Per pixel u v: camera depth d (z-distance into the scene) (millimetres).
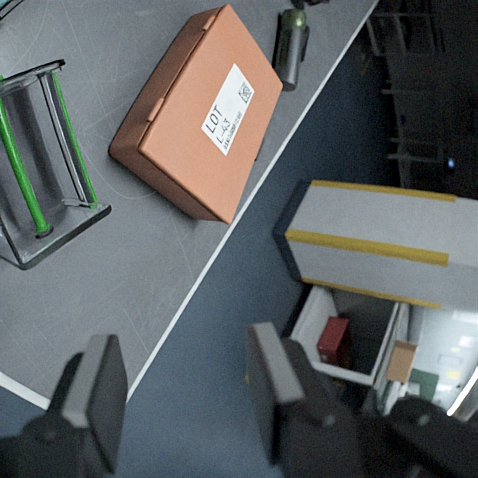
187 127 303
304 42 488
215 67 317
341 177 3233
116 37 274
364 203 2158
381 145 4436
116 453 78
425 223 1882
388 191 2138
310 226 2209
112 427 80
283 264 2509
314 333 2718
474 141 4286
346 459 51
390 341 2139
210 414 2072
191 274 418
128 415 1516
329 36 644
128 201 328
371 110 3898
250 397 2457
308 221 2242
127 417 1511
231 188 369
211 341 1960
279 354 86
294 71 469
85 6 238
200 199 335
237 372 2245
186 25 331
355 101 3369
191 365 1848
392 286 2115
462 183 4999
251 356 97
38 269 262
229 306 2048
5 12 150
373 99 3947
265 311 2407
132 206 333
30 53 214
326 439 56
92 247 303
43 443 54
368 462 57
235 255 2017
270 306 2453
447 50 3459
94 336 96
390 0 3328
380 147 4397
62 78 244
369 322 3054
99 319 320
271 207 2255
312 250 2240
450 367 2925
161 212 365
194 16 333
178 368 1765
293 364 88
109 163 302
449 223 1811
